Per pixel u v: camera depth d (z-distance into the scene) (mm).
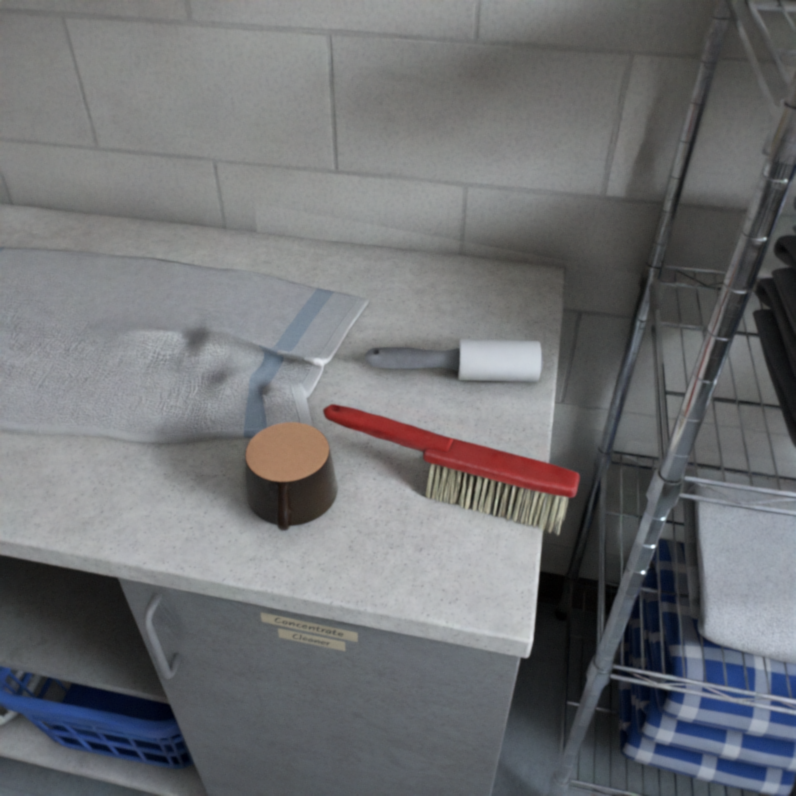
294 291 1121
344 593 738
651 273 1117
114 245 1233
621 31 960
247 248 1225
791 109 539
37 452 882
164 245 1233
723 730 1220
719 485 799
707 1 918
